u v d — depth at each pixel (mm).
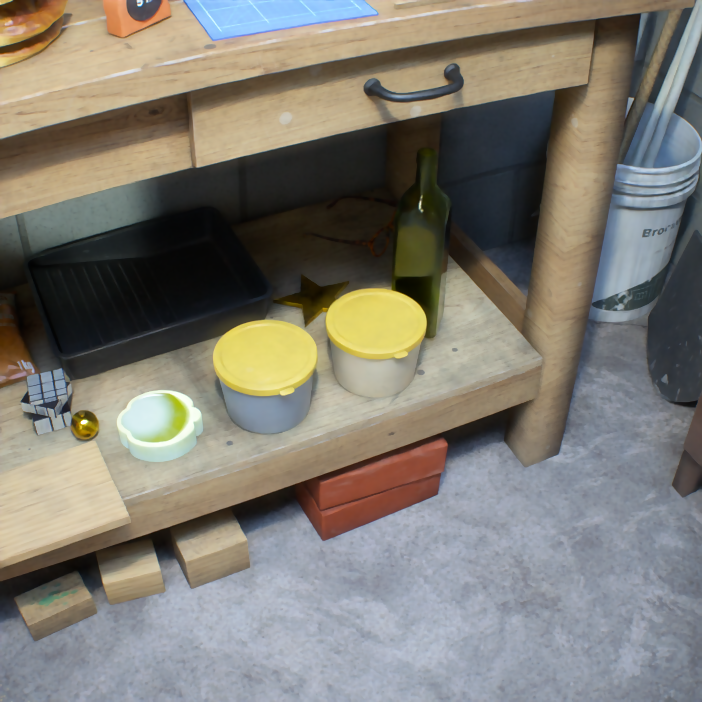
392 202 1765
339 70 1023
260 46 938
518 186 2072
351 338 1403
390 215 1804
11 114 864
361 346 1388
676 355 1761
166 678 1370
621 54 1199
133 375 1484
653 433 1740
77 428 1358
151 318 1565
